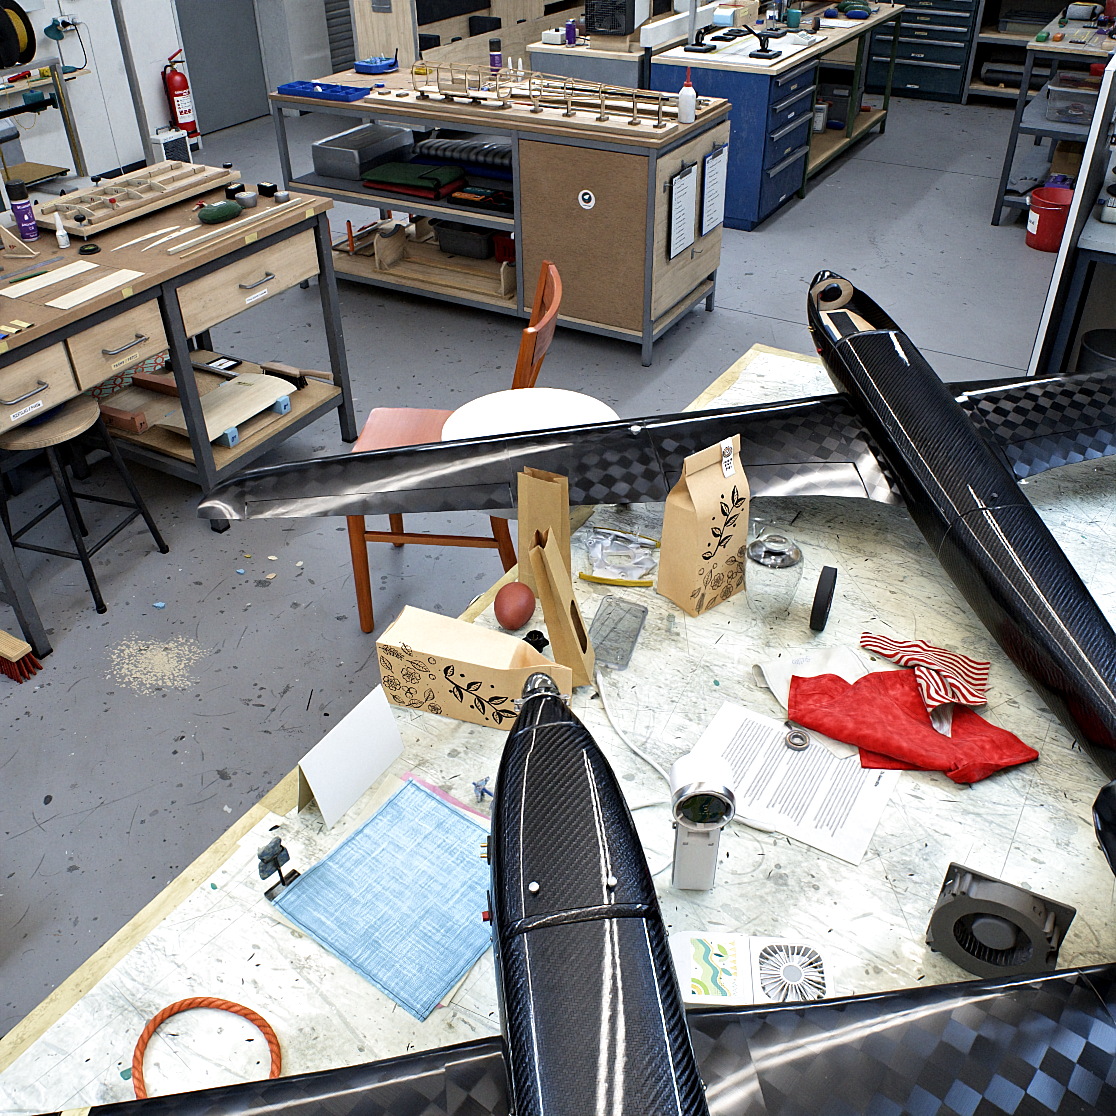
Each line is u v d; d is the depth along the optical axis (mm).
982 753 1272
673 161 3719
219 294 2925
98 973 1057
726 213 5378
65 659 2728
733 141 5160
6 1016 1905
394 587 2962
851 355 1752
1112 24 5375
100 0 5958
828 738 1310
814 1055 830
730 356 4160
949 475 1506
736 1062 827
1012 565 1369
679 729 1332
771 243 5226
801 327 4382
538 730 999
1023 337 4283
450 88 3954
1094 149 2587
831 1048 834
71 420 2715
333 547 3126
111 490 3409
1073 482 1798
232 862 1171
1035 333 4315
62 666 2705
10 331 2399
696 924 1099
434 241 4876
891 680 1376
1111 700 1202
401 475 1605
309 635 2796
